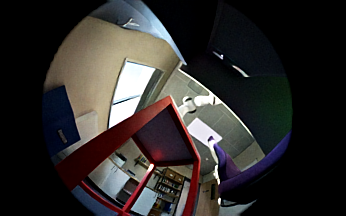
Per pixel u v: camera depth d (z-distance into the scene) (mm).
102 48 378
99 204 285
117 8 87
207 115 2220
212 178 2486
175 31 103
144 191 1326
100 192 789
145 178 455
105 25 241
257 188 88
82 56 277
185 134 403
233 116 1958
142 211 852
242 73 203
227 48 150
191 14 80
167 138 486
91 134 685
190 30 131
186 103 975
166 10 51
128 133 137
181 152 491
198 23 123
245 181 132
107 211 251
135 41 585
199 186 2577
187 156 489
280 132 211
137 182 1494
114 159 1640
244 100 306
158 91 2328
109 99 846
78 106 470
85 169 52
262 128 291
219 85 334
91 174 951
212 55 268
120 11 111
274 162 72
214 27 104
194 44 224
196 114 2317
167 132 471
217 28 100
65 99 206
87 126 575
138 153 2655
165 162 557
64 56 146
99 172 1117
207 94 2042
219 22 77
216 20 77
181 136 451
